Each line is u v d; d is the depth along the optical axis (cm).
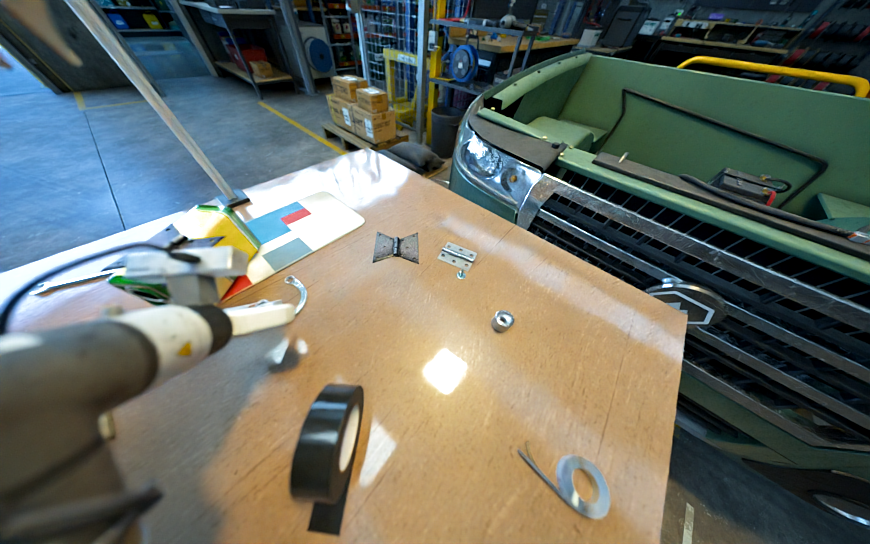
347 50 467.4
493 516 23.9
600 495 24.5
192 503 23.3
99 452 11.4
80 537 10.1
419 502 24.2
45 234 141.0
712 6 393.7
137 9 594.4
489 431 28.6
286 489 24.3
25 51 271.7
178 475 24.5
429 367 33.2
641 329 39.1
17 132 224.3
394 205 58.3
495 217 57.4
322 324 36.5
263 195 58.0
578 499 24.2
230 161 210.7
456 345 35.5
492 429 28.7
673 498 79.0
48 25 13.0
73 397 10.8
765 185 92.4
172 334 15.9
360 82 213.5
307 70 332.6
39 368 10.2
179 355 16.1
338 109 231.8
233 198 54.6
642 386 33.1
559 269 47.1
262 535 22.2
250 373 31.3
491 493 25.0
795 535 74.8
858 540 74.9
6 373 9.4
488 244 50.8
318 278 42.3
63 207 157.7
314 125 277.5
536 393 31.7
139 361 13.6
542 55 229.6
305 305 38.5
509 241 51.9
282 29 329.9
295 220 52.0
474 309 39.8
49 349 10.8
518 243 51.6
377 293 40.9
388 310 38.8
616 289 44.5
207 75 396.6
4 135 218.9
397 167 71.4
